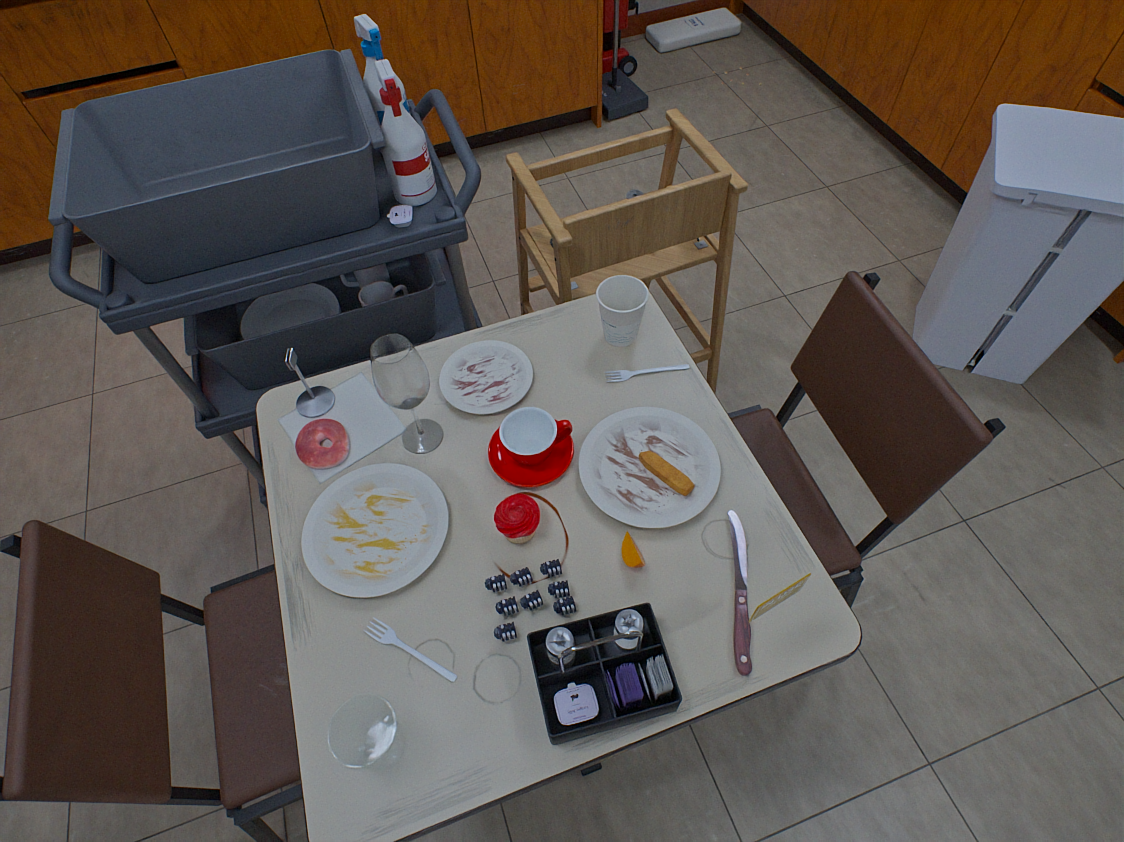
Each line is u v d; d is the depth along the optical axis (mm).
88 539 1881
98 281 2493
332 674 906
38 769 792
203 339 1391
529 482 1049
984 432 970
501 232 2550
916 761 1476
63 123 1215
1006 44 2095
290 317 1599
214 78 1298
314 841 796
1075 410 1978
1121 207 1522
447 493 1057
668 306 2291
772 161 2725
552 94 2723
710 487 1024
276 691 1181
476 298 2355
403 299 1413
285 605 964
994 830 1398
